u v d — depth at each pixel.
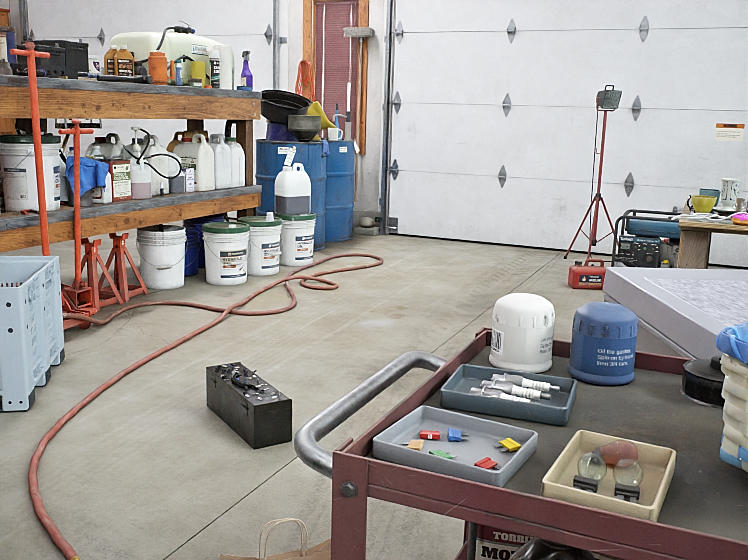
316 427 0.754
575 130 6.396
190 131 5.374
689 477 0.662
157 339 3.796
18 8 8.700
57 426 2.689
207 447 2.607
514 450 0.694
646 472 0.663
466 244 6.849
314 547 1.501
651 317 1.378
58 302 3.335
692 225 3.009
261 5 7.375
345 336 3.940
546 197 6.592
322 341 3.843
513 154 6.642
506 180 6.707
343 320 4.241
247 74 5.382
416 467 0.658
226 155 5.245
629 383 0.894
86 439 2.641
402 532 2.114
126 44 4.780
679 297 1.369
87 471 2.411
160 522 2.128
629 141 6.238
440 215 7.013
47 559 1.939
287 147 6.055
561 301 4.827
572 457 0.681
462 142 6.807
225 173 5.258
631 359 0.884
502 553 0.915
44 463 2.456
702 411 0.814
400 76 6.933
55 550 1.980
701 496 0.629
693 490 0.639
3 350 2.799
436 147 6.914
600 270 5.166
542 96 6.456
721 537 0.530
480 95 6.668
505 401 0.776
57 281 3.320
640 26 6.052
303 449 0.720
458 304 4.674
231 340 3.815
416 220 7.117
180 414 2.879
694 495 0.631
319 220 6.327
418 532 2.116
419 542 2.067
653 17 6.004
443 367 0.870
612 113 6.253
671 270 1.617
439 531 2.124
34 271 3.334
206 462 2.496
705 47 5.894
